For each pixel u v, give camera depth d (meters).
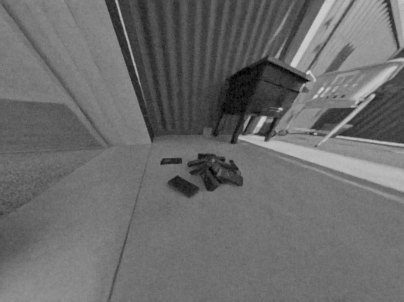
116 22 0.379
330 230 0.203
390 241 0.191
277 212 0.235
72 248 0.148
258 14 0.610
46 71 0.313
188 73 0.702
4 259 0.133
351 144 1.263
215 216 0.214
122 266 0.136
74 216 0.191
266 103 0.674
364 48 1.110
